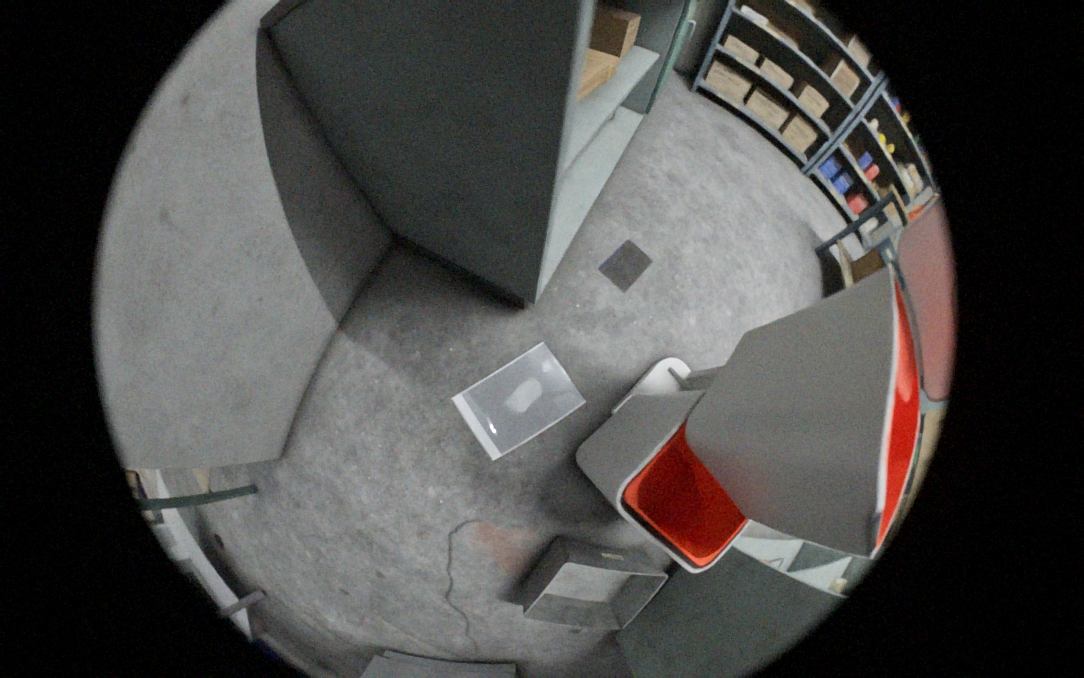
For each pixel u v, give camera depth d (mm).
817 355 185
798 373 203
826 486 100
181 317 220
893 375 58
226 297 340
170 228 145
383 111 282
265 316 478
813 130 856
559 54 142
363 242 740
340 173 517
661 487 632
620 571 448
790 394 195
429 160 360
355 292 814
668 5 410
